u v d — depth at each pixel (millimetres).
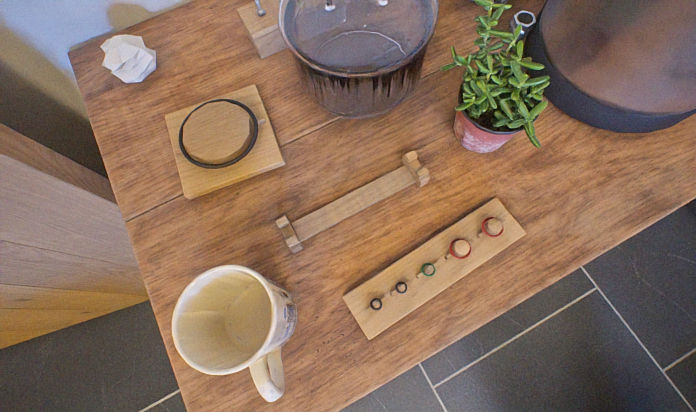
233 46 456
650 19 275
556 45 363
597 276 1034
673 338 971
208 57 452
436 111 412
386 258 357
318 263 358
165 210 385
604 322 992
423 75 429
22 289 658
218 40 461
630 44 299
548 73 385
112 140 417
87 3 437
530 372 958
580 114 385
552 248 354
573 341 979
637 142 388
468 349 983
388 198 379
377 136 404
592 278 1033
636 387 936
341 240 365
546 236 358
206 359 261
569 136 394
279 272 357
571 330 989
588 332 985
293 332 337
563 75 371
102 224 524
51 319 909
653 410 917
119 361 1011
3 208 410
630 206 365
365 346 331
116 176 401
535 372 958
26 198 407
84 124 586
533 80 320
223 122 384
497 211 356
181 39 464
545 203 369
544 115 404
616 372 950
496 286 344
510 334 992
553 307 1011
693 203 1064
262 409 317
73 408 975
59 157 407
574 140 392
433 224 367
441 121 407
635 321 989
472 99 330
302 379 324
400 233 365
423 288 334
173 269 363
